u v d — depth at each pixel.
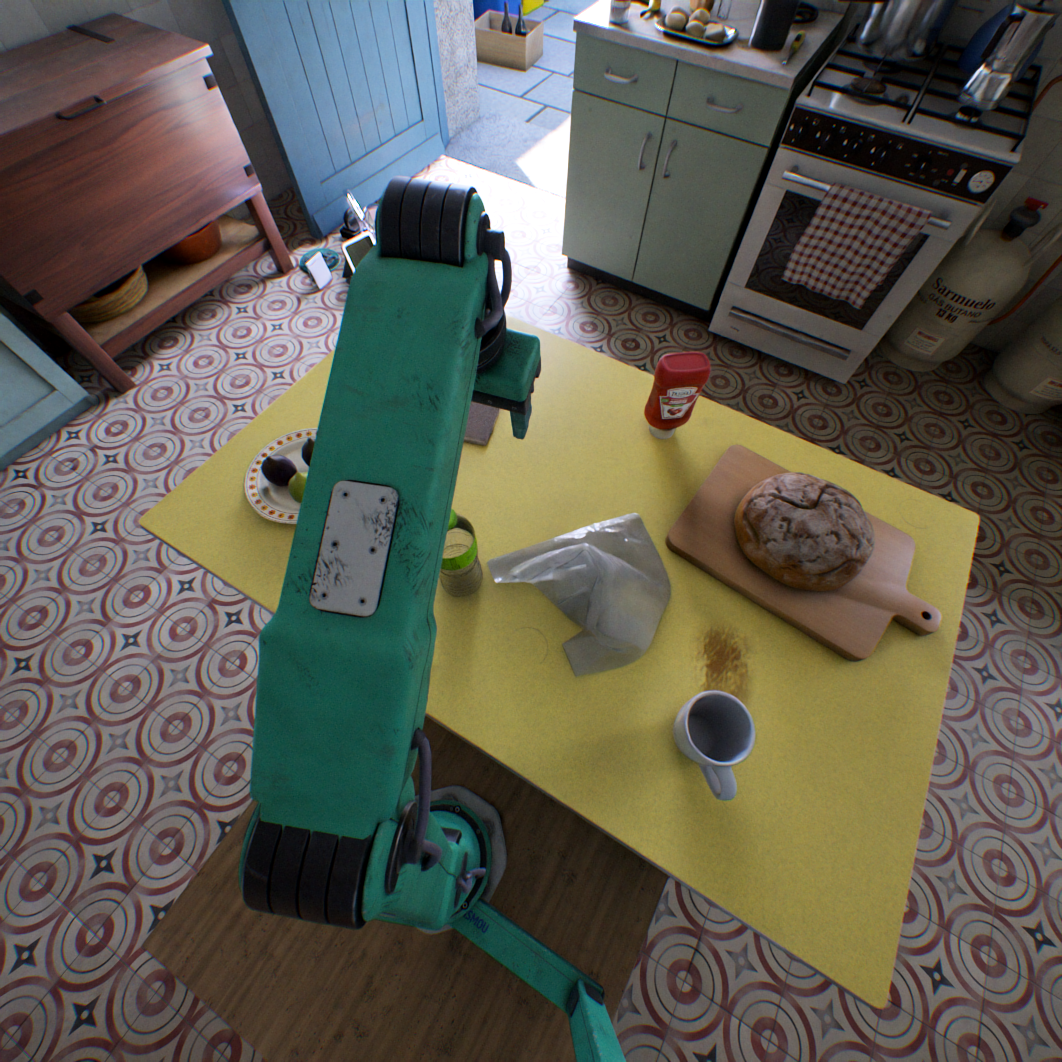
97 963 1.131
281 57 1.894
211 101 1.720
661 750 0.676
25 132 1.363
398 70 2.324
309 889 0.239
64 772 1.309
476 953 0.685
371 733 0.241
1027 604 1.612
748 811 0.644
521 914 0.707
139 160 1.625
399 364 0.257
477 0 3.569
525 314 2.199
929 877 1.253
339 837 0.245
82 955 1.137
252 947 0.681
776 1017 1.121
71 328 1.681
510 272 0.313
